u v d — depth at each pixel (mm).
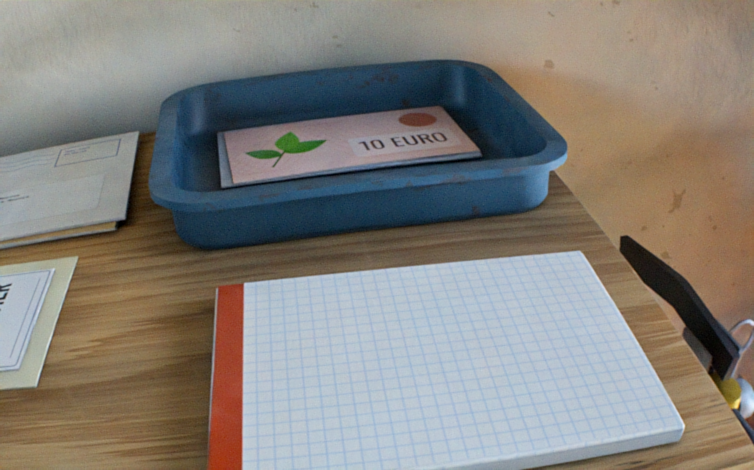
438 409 231
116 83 449
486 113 415
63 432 248
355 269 312
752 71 466
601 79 468
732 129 502
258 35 446
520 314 266
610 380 233
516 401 230
